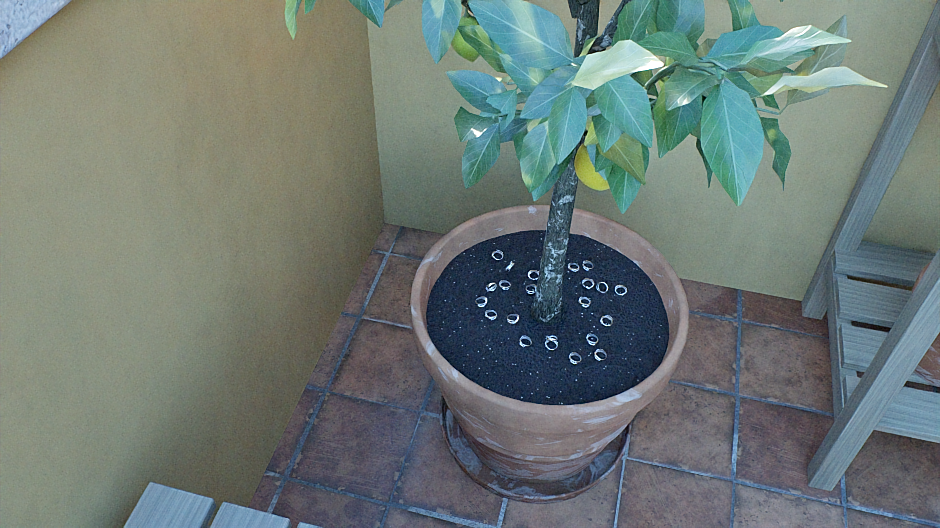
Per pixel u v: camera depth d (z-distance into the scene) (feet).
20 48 2.366
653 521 4.768
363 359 5.587
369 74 5.498
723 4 4.568
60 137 2.615
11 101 2.373
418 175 6.090
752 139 1.833
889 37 4.450
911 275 5.205
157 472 3.658
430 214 6.349
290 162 4.482
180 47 3.201
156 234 3.291
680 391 5.422
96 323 2.999
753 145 1.838
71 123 2.655
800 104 4.881
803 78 1.782
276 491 4.887
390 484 4.926
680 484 4.939
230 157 3.788
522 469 4.681
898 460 5.059
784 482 4.952
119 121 2.907
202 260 3.711
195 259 3.645
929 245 5.357
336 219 5.402
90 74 2.701
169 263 3.432
